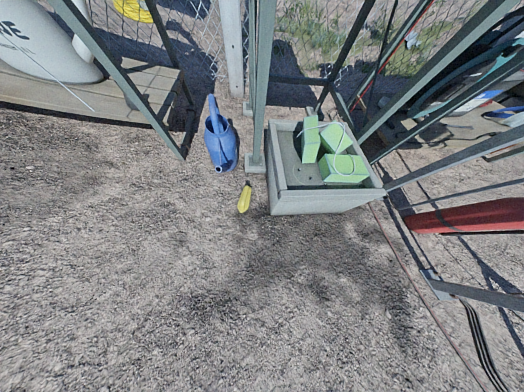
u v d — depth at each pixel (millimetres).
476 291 521
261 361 443
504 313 614
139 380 409
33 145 682
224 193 691
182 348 436
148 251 536
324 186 545
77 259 507
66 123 758
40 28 495
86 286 479
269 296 516
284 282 543
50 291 470
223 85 1148
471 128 894
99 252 521
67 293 470
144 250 536
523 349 572
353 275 591
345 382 454
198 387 411
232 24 794
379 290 579
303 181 543
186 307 475
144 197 630
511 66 504
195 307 477
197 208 637
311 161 570
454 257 692
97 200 602
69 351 423
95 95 573
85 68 568
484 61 642
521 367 549
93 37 365
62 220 557
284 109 1112
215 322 467
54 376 408
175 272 515
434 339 538
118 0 1364
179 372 418
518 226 515
